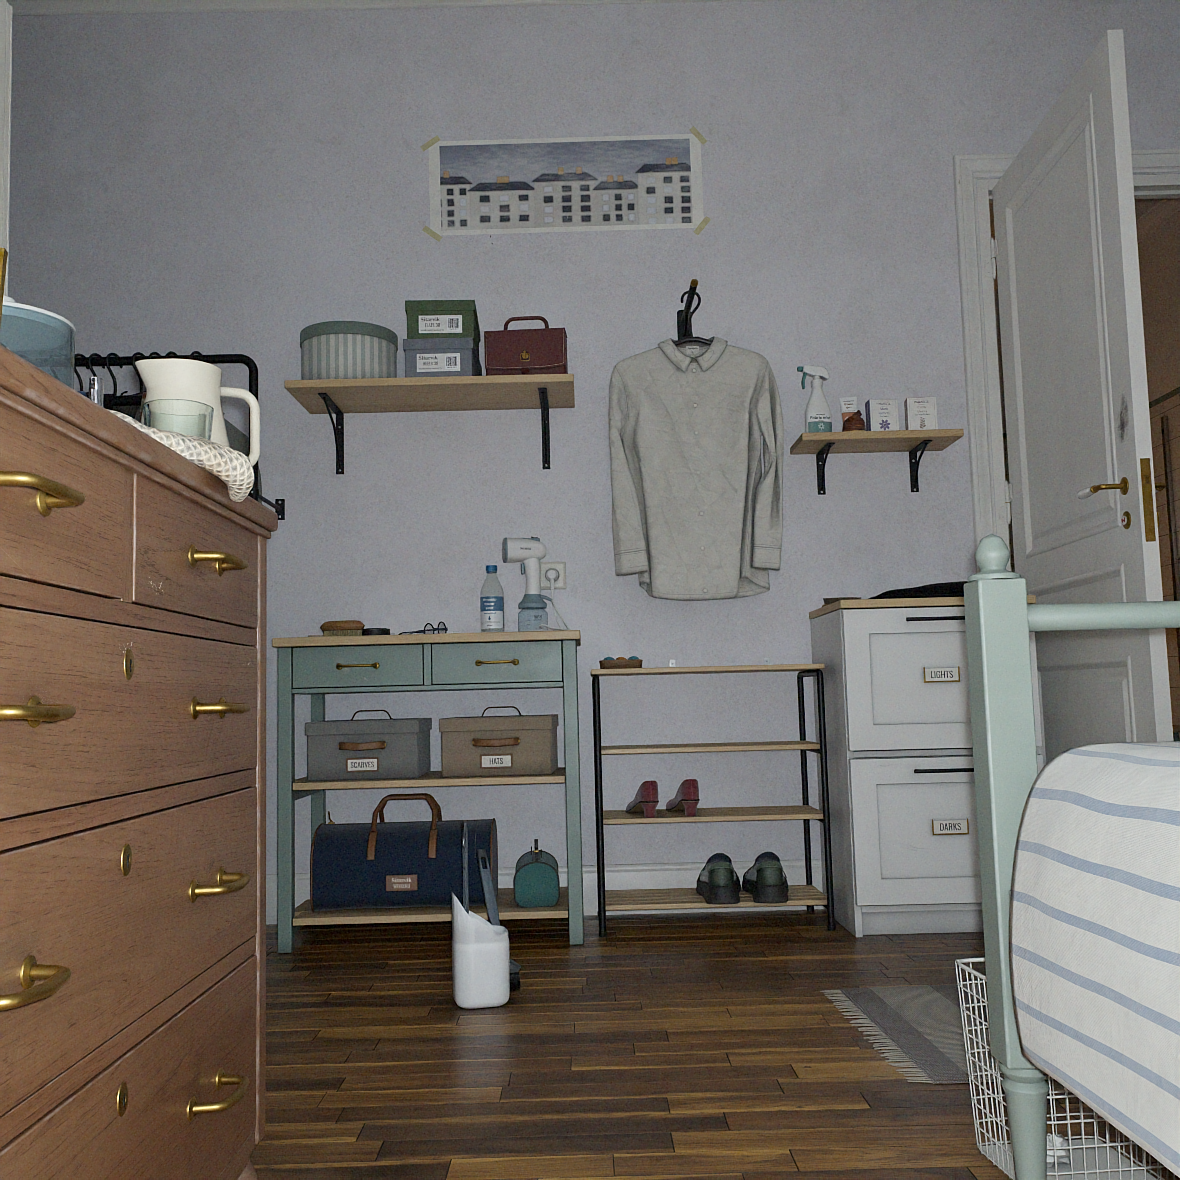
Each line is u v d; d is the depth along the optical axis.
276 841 3.369
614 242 3.546
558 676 3.002
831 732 3.164
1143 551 2.601
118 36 3.601
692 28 3.612
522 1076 1.920
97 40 3.599
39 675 0.857
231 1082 1.240
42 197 3.551
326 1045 2.126
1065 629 1.346
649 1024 2.205
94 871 0.944
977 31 3.615
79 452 0.935
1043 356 3.177
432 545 3.454
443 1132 1.681
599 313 3.524
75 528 0.924
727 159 3.572
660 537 3.222
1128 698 2.719
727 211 3.556
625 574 3.253
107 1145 0.958
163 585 1.115
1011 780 1.308
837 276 3.538
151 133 3.572
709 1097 1.797
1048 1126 1.646
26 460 0.845
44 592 0.872
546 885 3.014
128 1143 1.001
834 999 2.353
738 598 3.443
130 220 3.545
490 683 3.278
